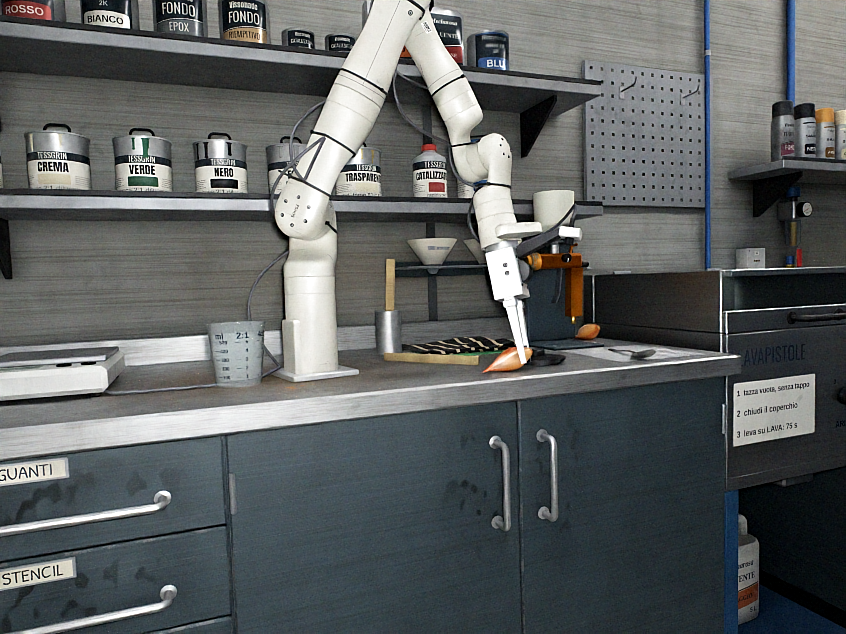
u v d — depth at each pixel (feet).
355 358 4.274
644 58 5.915
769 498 6.169
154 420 2.565
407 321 5.132
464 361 3.753
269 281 4.695
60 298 4.178
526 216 4.921
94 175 4.219
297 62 4.054
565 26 5.567
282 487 2.861
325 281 3.416
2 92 3.997
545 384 3.278
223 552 2.775
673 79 5.993
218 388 3.177
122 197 3.707
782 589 6.109
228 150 4.048
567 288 4.732
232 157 4.073
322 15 4.747
